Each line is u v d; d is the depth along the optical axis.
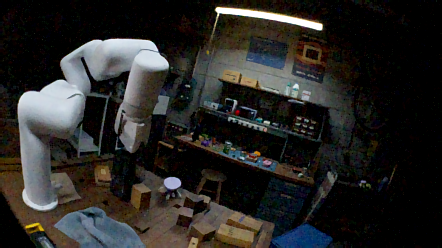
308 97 2.050
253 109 2.461
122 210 0.518
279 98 2.337
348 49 1.977
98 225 0.388
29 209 0.302
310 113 2.172
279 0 2.121
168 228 0.503
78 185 0.544
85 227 0.346
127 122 0.447
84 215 0.387
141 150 0.471
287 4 2.144
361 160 1.832
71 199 0.452
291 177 1.618
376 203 1.621
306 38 2.210
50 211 0.351
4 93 1.136
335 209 1.901
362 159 1.827
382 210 1.221
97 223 0.391
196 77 2.795
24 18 2.252
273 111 2.359
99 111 2.716
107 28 3.724
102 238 0.330
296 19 1.704
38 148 0.336
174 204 0.653
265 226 0.609
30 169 0.319
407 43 1.232
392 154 1.613
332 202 1.531
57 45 3.245
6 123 1.110
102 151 2.839
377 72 1.786
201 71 2.770
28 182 0.318
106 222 0.393
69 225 0.343
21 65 2.446
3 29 1.843
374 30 1.662
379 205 1.589
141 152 0.473
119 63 0.386
